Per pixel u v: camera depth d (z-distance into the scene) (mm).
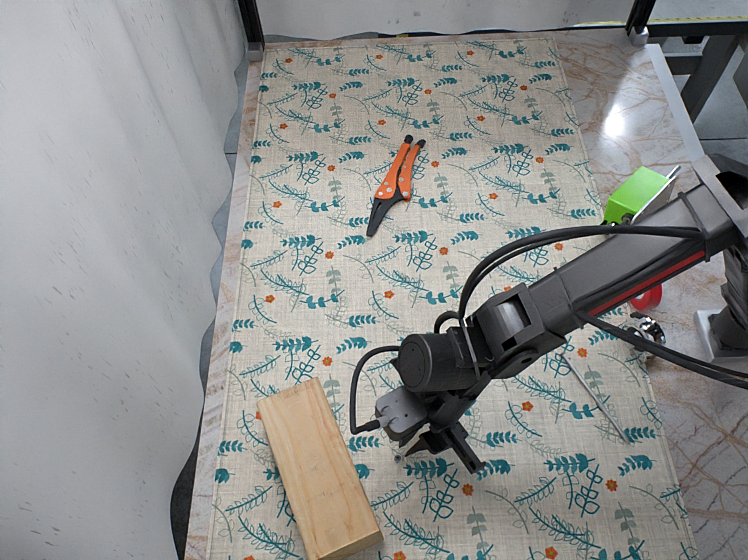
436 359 612
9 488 429
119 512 616
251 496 788
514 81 1184
